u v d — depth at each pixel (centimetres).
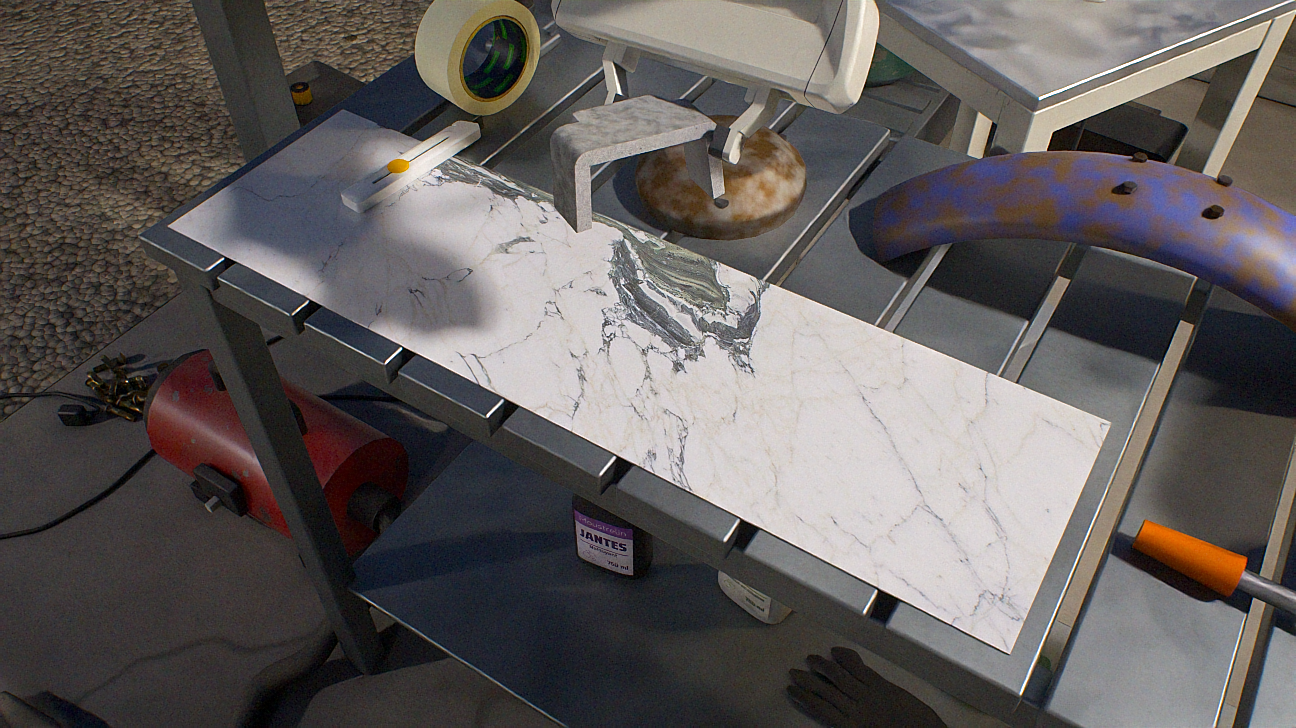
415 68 108.5
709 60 61.1
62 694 144.1
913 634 63.6
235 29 165.7
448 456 172.5
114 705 142.9
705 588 131.1
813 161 97.0
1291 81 238.8
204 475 148.7
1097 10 108.2
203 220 91.2
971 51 102.7
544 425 75.2
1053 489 70.8
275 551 159.9
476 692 144.0
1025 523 68.9
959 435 74.1
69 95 248.2
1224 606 64.8
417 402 83.7
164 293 200.3
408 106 103.7
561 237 89.4
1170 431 74.5
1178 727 59.5
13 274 204.3
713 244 88.9
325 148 98.5
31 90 249.8
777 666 123.8
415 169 94.2
